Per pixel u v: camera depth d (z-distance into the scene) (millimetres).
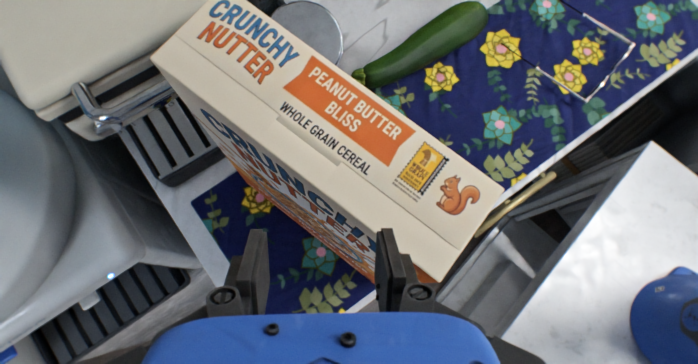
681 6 632
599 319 688
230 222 531
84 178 511
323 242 512
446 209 234
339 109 245
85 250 488
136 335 936
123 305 720
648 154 758
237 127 243
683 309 608
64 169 488
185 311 1071
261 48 252
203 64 248
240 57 250
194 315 159
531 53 603
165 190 538
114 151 684
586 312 690
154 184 540
